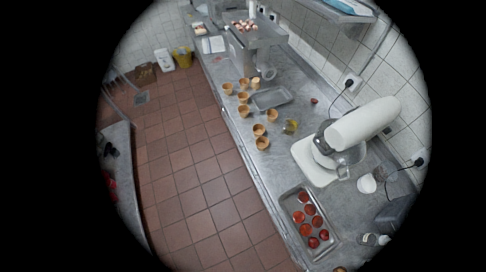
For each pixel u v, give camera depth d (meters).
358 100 0.840
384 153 0.776
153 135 1.754
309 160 0.732
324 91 1.040
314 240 0.566
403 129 0.651
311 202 0.671
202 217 1.350
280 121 0.904
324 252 0.553
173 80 2.276
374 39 0.619
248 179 1.578
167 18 1.930
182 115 1.939
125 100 2.009
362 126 0.454
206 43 1.298
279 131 0.866
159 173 1.525
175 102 2.046
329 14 0.502
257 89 1.032
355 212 0.659
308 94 1.044
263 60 0.862
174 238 1.223
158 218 1.295
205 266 1.131
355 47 0.726
